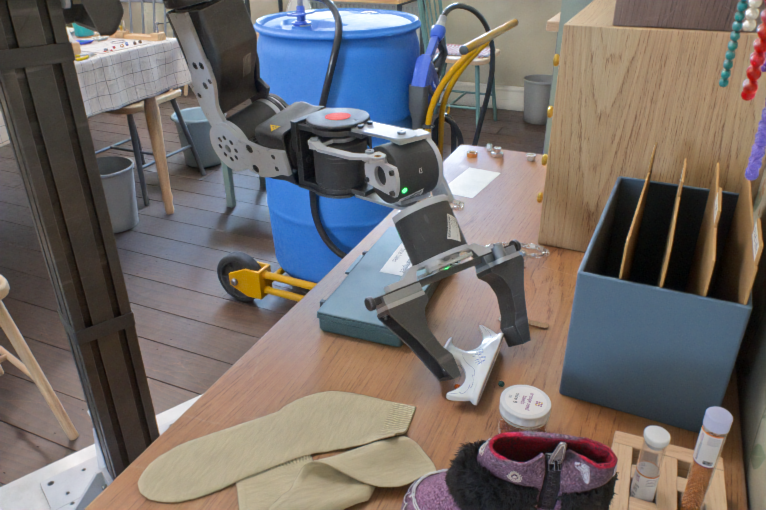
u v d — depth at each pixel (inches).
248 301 86.31
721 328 18.50
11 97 21.54
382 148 22.97
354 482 18.40
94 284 25.81
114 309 27.15
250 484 18.52
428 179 23.34
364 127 24.03
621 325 19.87
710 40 25.24
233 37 25.35
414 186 23.12
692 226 26.49
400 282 22.25
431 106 72.31
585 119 28.55
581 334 20.63
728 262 23.77
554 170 30.15
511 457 16.29
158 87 98.02
